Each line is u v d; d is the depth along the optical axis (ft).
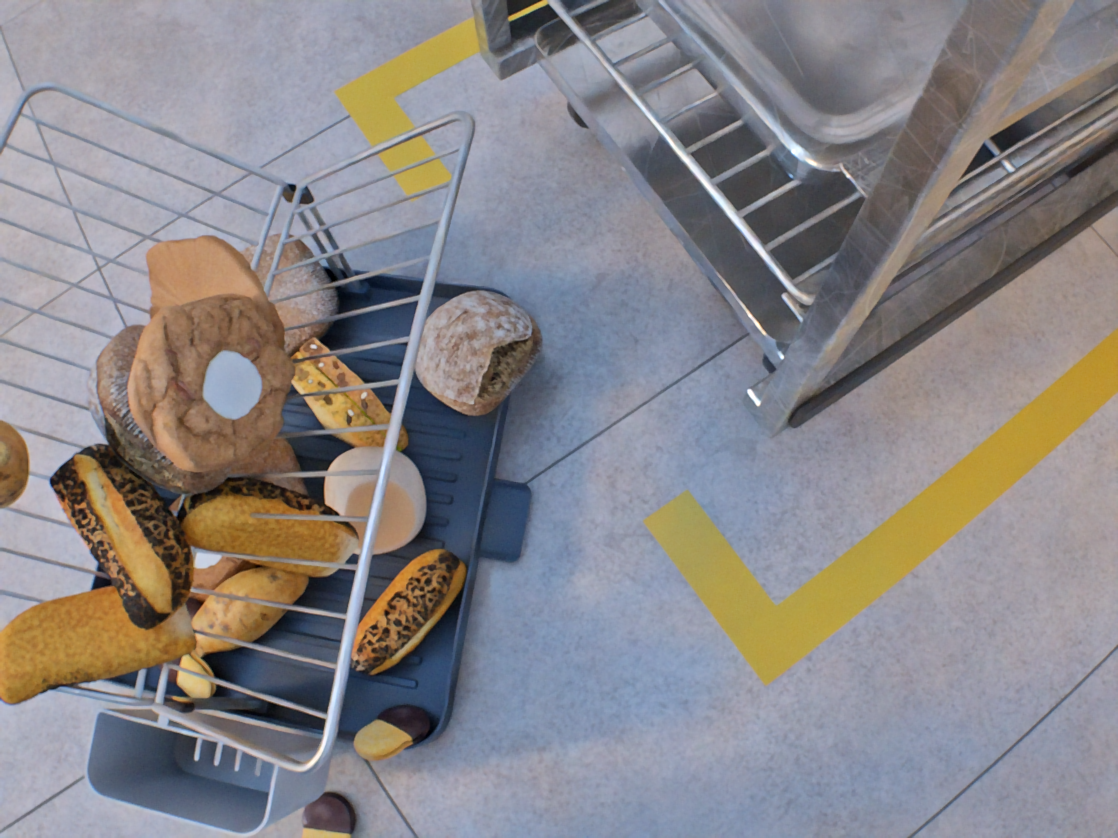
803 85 1.643
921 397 2.707
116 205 2.851
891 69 1.667
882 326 2.301
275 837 2.207
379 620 2.179
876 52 1.681
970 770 2.332
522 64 2.630
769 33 1.685
